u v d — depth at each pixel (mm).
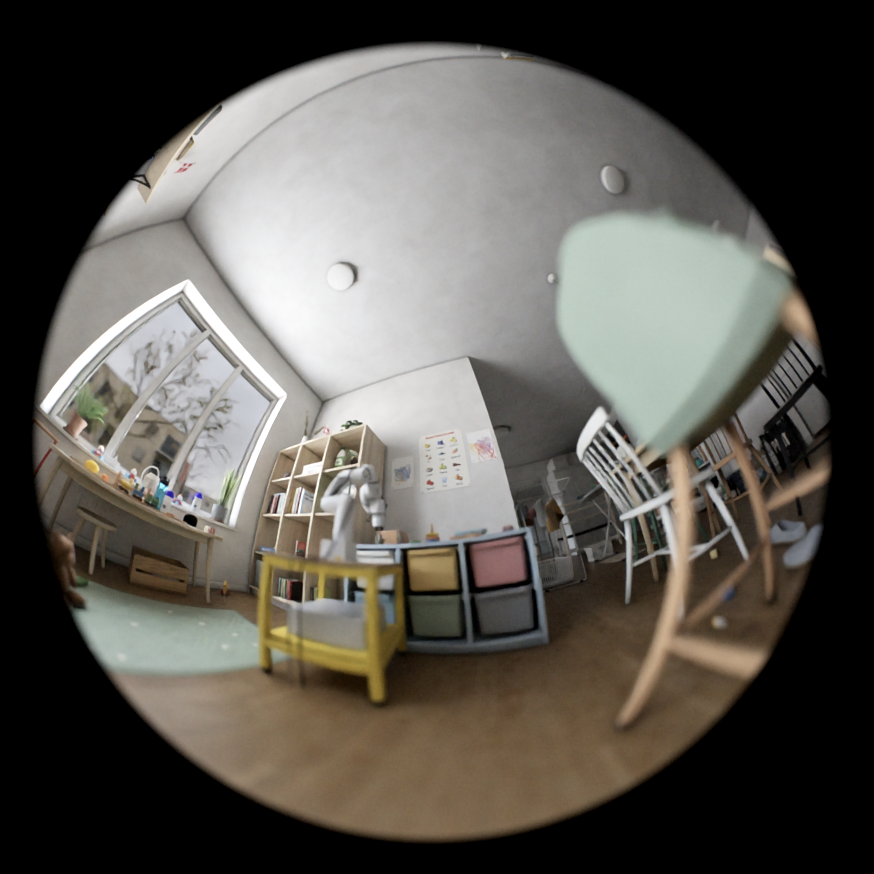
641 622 283
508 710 178
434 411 1911
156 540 409
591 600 704
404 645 559
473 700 240
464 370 2142
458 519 1292
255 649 304
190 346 867
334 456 1606
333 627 395
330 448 1574
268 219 685
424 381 2225
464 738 115
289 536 1277
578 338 315
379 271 1387
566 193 637
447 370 2225
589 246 163
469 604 648
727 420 121
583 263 198
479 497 1336
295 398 2148
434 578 766
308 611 416
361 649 362
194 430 968
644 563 822
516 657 422
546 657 364
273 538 1402
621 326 197
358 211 884
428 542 837
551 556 4479
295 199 631
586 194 573
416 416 1943
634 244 94
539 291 1552
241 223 588
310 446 1722
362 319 1780
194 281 635
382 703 226
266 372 1702
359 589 870
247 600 771
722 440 786
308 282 1328
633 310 160
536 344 2117
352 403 2419
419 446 1726
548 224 948
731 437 118
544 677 265
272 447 1708
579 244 178
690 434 146
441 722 169
